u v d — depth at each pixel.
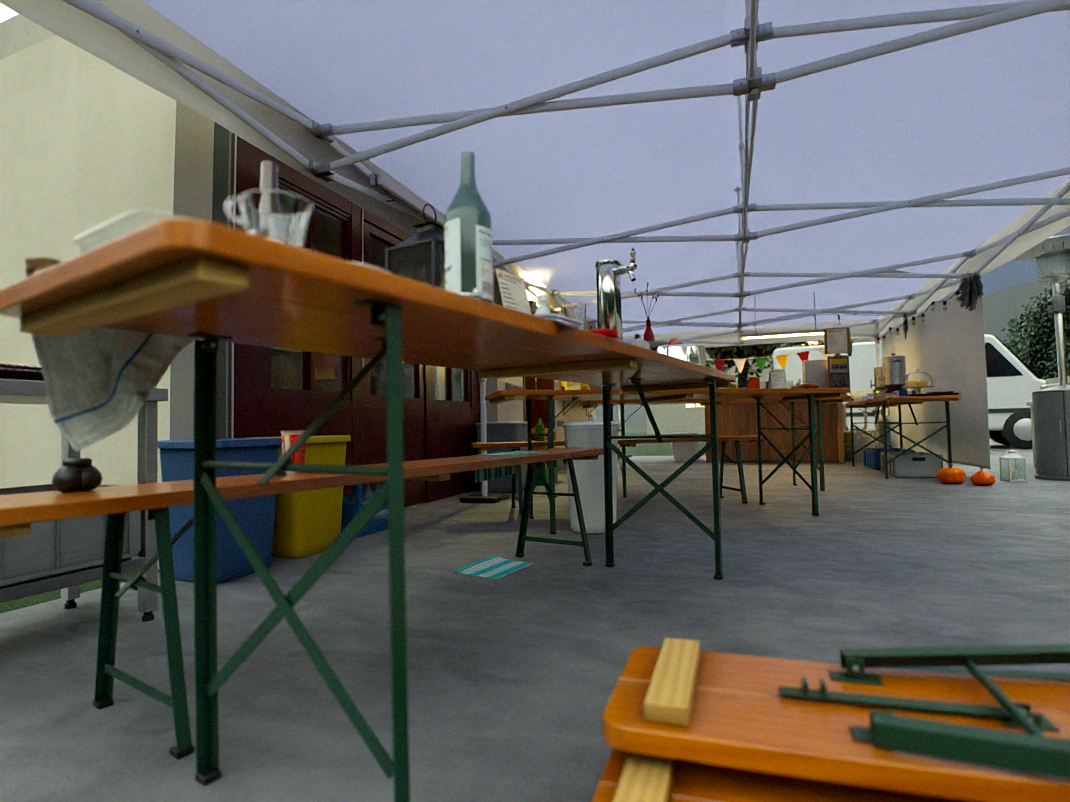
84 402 0.862
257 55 2.316
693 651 0.791
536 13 2.575
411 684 1.284
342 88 2.628
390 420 0.716
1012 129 3.237
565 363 1.504
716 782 0.636
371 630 1.636
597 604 1.839
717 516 2.123
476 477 2.238
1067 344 10.990
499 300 1.260
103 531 1.611
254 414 2.837
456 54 2.640
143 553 1.726
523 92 3.046
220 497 0.917
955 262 5.547
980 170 3.740
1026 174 3.649
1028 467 6.118
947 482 4.803
